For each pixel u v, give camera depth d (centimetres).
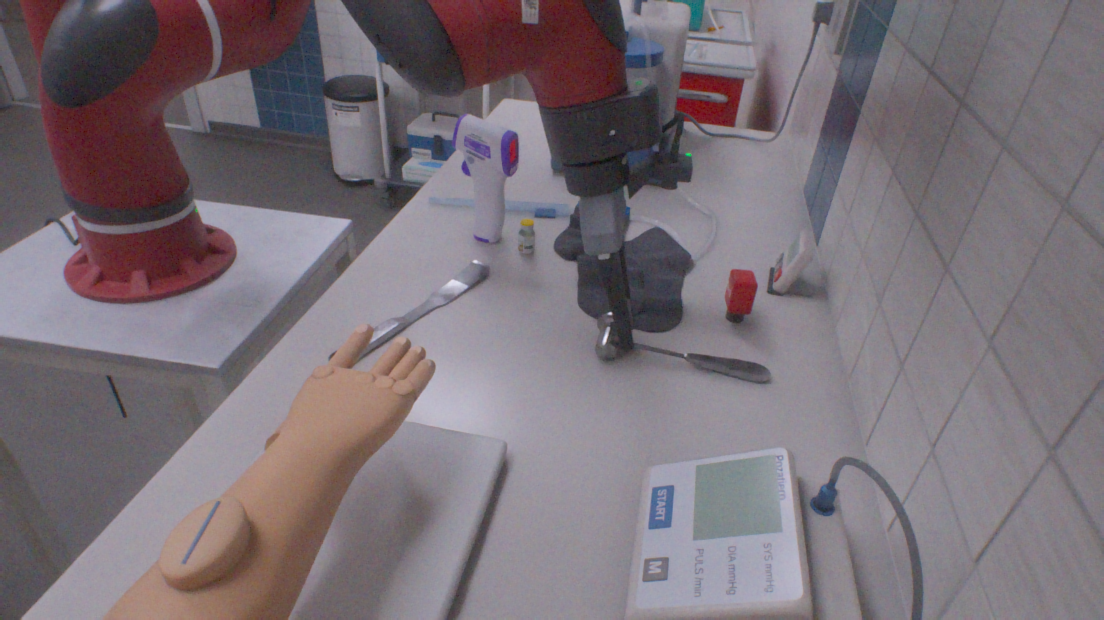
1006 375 41.5
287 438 42.8
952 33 59.0
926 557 47.7
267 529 36.3
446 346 72.1
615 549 52.4
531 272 85.8
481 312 77.8
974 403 44.6
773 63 185.6
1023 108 44.6
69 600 46.3
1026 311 40.3
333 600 45.4
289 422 45.2
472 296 80.4
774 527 45.3
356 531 49.9
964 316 48.0
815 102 114.1
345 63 315.7
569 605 48.2
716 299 83.3
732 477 50.3
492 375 68.6
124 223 83.4
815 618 42.6
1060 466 35.1
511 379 68.3
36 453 170.0
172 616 31.1
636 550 48.6
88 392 188.9
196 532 33.4
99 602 46.3
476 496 53.3
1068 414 34.9
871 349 66.0
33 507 101.4
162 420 181.8
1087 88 38.0
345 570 47.2
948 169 55.0
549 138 60.5
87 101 71.9
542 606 48.1
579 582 49.8
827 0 118.8
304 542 37.8
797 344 76.5
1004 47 48.8
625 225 98.4
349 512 51.3
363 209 291.8
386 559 48.2
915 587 48.6
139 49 70.6
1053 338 37.2
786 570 42.4
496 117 134.0
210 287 89.6
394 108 323.2
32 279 88.6
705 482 51.0
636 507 55.9
